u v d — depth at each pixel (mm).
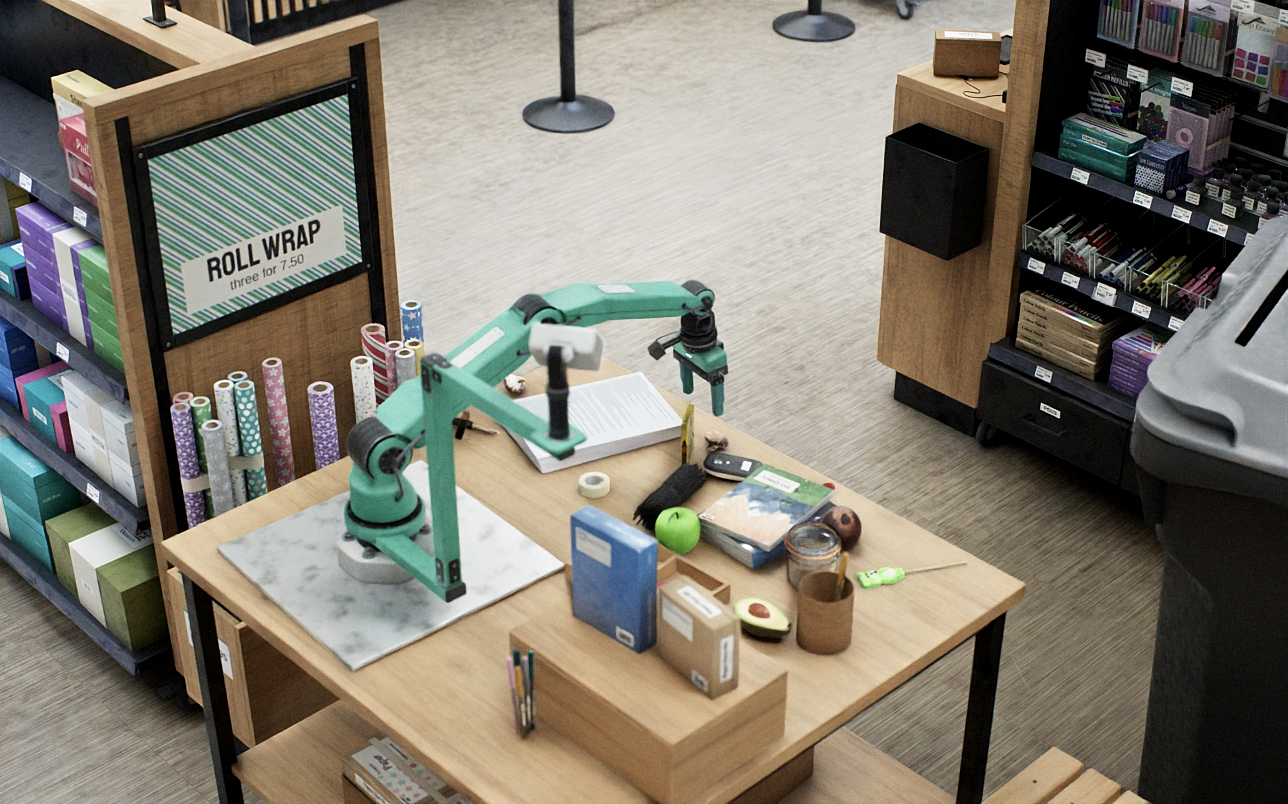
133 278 3541
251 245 3700
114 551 4038
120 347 3701
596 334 2640
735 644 2774
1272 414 3018
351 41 3682
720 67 7260
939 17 7740
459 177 6412
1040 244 4655
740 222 6131
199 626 3416
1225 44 4249
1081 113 4530
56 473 4135
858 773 3599
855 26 7644
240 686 3771
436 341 5472
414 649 3101
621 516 3424
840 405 5186
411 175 6424
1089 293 4567
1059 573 4543
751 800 3448
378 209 3896
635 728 2773
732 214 6180
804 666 3069
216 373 3780
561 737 2923
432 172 6445
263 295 3769
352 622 3143
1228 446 3030
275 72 3599
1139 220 4723
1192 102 4340
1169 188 4371
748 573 3281
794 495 3397
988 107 4593
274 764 3611
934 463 4945
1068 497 4815
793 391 5247
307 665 3085
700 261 5899
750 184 6374
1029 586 4499
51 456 4045
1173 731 3512
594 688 2820
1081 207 4797
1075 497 4815
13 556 4291
